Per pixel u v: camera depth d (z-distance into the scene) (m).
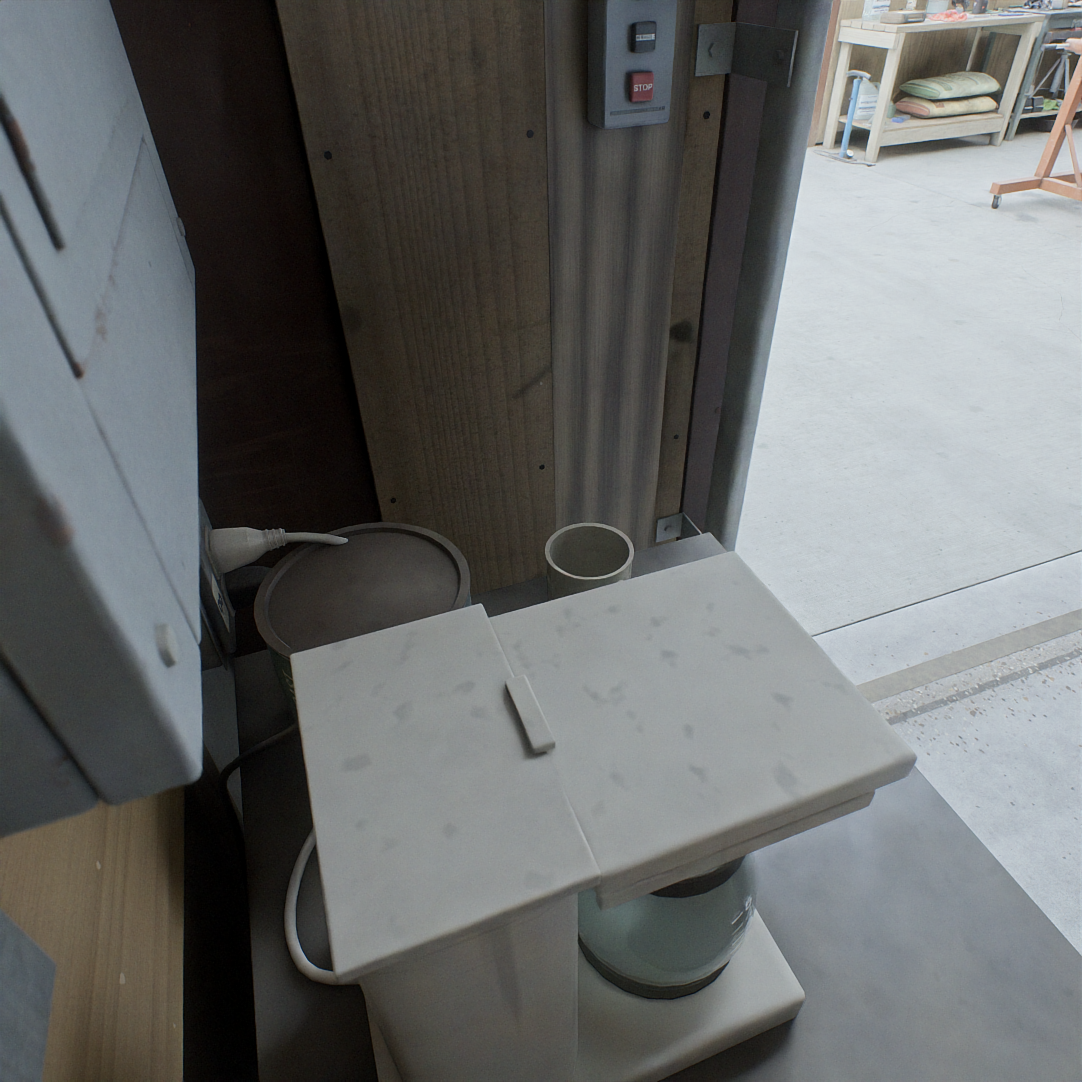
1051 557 2.171
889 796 0.598
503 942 0.281
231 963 0.774
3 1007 0.185
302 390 0.933
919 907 0.530
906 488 2.451
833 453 2.623
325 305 0.883
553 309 0.882
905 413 2.822
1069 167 5.477
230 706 1.093
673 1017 0.452
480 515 1.024
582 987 0.466
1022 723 1.729
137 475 0.182
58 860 0.353
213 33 0.703
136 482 0.179
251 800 0.609
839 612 2.021
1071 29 5.723
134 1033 0.387
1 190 0.134
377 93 0.694
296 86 0.670
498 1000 0.311
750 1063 0.460
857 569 2.152
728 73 0.794
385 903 0.270
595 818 0.304
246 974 0.823
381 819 0.296
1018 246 4.206
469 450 0.957
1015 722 1.732
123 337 0.204
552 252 0.841
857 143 6.227
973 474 2.503
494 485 1.003
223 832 0.794
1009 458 2.571
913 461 2.572
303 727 0.331
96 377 0.168
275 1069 0.464
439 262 0.805
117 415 0.177
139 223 0.279
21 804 0.157
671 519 1.151
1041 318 3.452
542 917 0.282
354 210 0.746
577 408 0.976
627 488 1.088
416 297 0.818
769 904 0.534
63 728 0.150
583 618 0.392
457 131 0.736
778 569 2.161
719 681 0.357
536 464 1.007
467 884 0.275
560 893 0.274
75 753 0.155
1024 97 5.954
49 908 0.333
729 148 0.842
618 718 0.342
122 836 0.437
